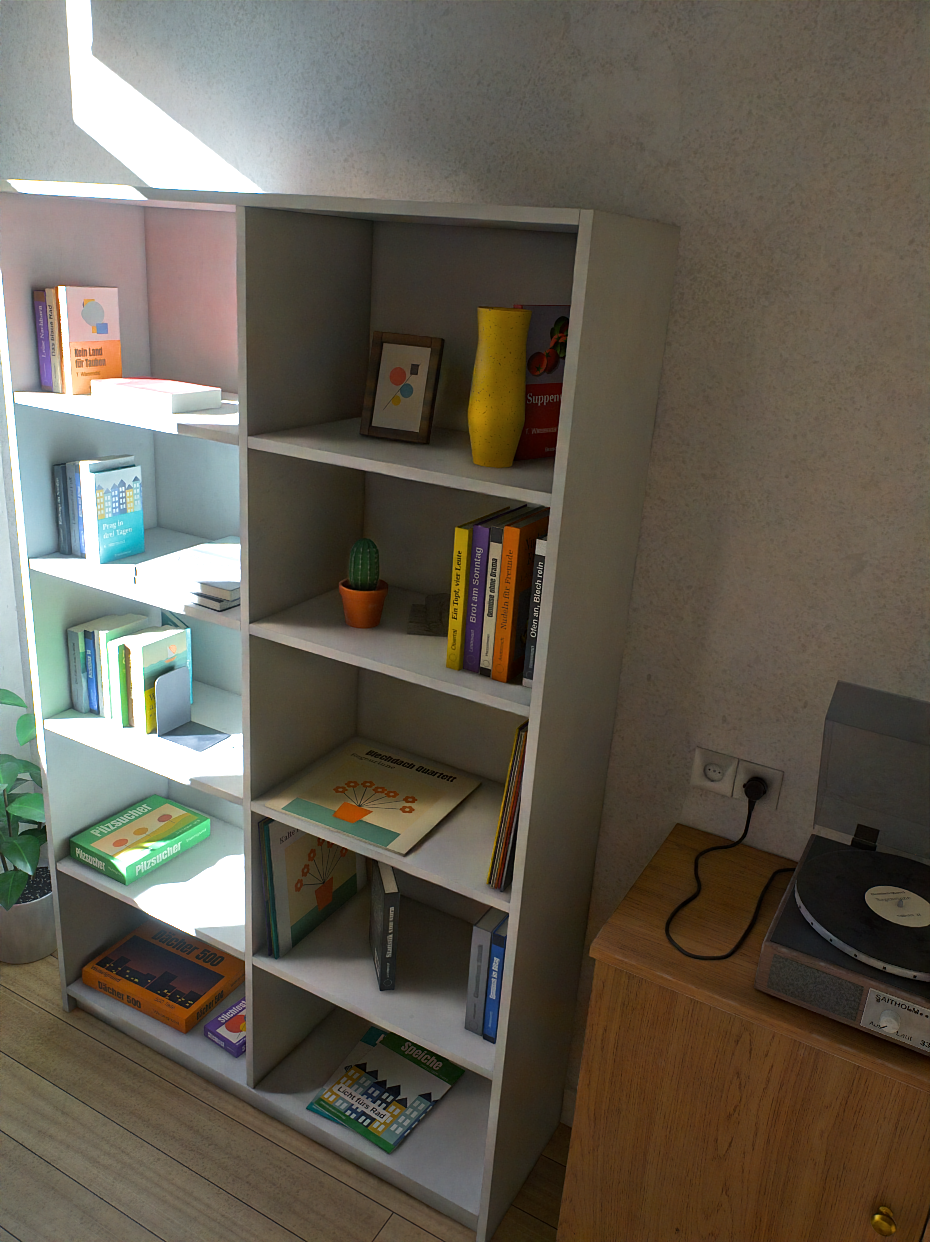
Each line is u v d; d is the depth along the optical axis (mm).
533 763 1573
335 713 2124
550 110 1651
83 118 2139
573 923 1974
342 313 1827
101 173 2157
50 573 2031
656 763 1896
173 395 1820
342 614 1876
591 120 1623
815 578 1653
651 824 1939
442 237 1787
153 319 2174
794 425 1601
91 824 2385
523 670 1681
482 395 1533
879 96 1420
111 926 2530
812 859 1587
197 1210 1992
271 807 1907
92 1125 2163
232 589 1830
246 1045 2153
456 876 1744
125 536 2093
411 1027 1902
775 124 1494
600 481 1533
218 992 2402
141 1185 2035
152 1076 2300
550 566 1460
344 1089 2192
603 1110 1627
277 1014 2202
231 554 2030
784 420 1607
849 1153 1423
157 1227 1952
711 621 1763
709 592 1750
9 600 2708
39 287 1929
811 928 1451
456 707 2066
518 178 1709
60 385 1949
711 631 1768
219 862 2358
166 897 2220
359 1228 1981
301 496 1846
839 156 1465
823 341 1546
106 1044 2380
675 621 1796
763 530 1673
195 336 2130
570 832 1817
